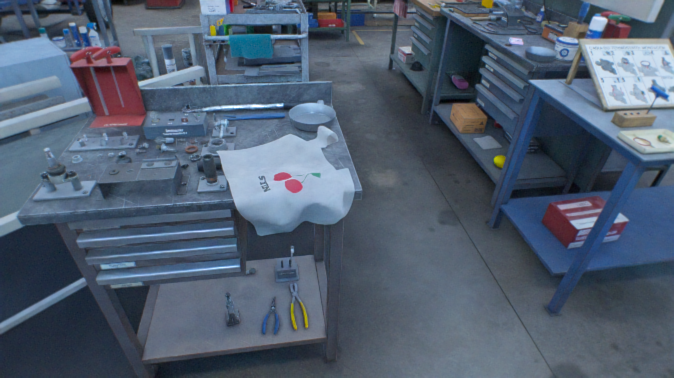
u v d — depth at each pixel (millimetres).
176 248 1042
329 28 4971
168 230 1007
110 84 1198
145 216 955
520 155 1927
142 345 1395
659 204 2159
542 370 1542
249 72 2602
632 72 1588
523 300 1819
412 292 1840
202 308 1527
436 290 1853
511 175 1997
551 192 2525
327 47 4865
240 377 1485
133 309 1711
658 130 1355
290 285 1623
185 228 1015
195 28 2738
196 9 6328
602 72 1568
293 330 1463
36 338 1579
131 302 1741
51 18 5681
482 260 2019
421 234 2165
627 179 1321
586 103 1568
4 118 1737
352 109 3433
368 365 1541
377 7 6844
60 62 2092
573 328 1703
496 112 2264
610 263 1781
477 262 2007
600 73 1564
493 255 2051
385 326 1687
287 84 1319
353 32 5464
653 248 1869
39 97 1966
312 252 2028
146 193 938
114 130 1183
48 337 1585
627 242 1899
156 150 1097
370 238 2126
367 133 3087
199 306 1534
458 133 2770
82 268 1058
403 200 2407
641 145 1291
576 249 1850
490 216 2309
